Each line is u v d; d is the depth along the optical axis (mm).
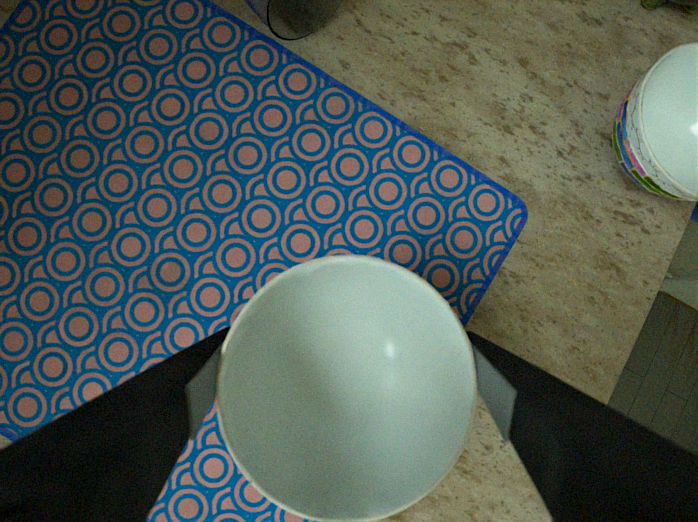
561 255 265
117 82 249
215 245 248
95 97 248
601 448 85
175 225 247
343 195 255
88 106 247
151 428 93
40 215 243
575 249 266
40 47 247
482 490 254
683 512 66
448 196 259
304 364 183
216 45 254
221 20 255
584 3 275
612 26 275
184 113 251
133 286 244
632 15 277
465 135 265
